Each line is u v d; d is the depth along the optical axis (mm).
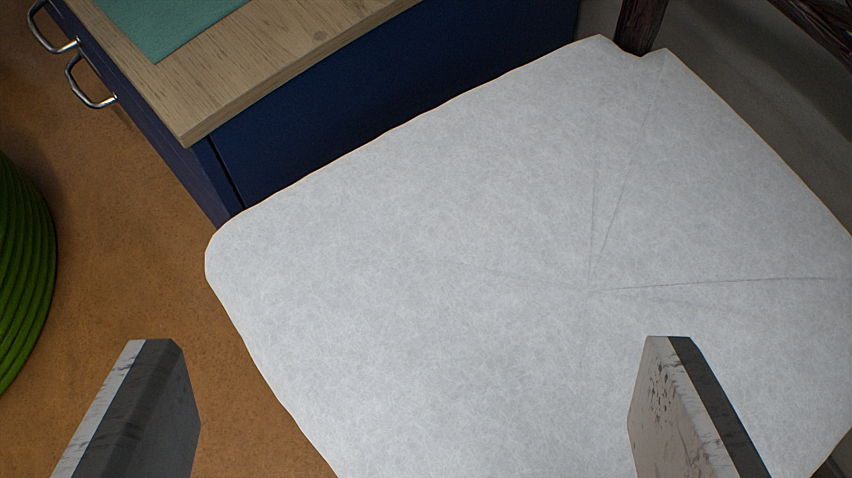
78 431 102
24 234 1005
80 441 100
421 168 554
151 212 1111
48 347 1086
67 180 1137
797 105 578
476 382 516
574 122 548
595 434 501
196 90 567
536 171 540
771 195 530
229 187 668
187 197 1110
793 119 595
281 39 570
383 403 525
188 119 563
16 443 1064
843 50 416
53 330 1090
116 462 97
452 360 520
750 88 617
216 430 1040
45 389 1075
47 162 1148
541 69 567
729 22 576
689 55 658
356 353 532
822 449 503
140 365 115
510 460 506
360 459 525
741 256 517
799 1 422
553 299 518
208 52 574
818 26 420
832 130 560
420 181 550
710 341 506
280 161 678
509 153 547
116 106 1155
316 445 551
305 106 631
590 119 547
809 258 517
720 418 100
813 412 501
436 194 545
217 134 593
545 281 521
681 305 511
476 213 535
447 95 749
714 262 516
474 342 520
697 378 108
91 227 1116
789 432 499
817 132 579
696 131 542
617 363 506
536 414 507
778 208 526
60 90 1175
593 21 747
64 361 1080
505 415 510
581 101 552
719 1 567
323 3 574
